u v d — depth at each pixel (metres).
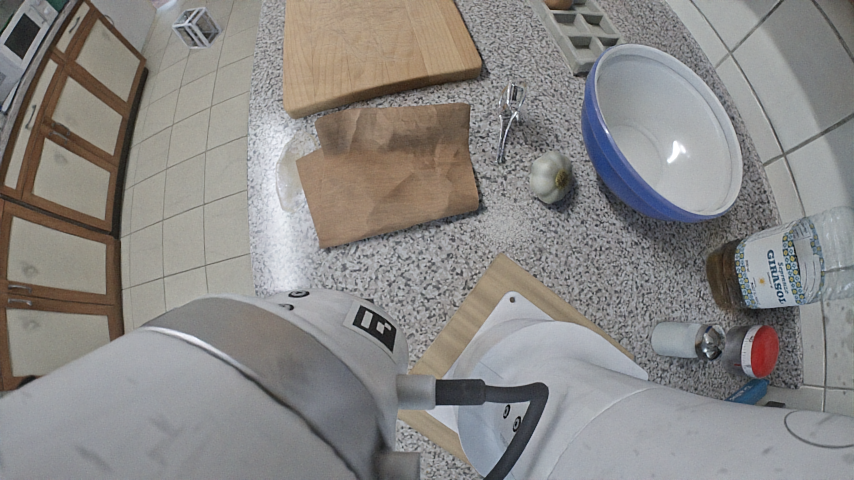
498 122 0.318
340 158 0.303
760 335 0.219
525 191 0.303
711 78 0.277
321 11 0.331
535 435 0.109
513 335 0.189
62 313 0.704
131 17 1.275
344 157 0.303
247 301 0.063
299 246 0.290
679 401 0.070
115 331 1.013
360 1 0.334
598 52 0.327
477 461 0.172
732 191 0.213
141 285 1.152
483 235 0.294
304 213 0.296
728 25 0.224
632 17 0.369
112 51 0.998
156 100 1.373
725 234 0.299
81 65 0.778
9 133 0.397
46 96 0.584
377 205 0.277
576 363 0.152
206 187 1.251
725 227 0.301
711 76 0.276
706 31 0.264
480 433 0.176
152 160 1.286
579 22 0.337
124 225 1.211
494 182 0.304
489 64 0.335
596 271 0.288
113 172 1.132
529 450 0.107
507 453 0.084
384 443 0.064
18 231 0.500
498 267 0.273
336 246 0.290
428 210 0.279
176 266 1.176
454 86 0.327
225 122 1.321
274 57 0.338
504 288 0.269
